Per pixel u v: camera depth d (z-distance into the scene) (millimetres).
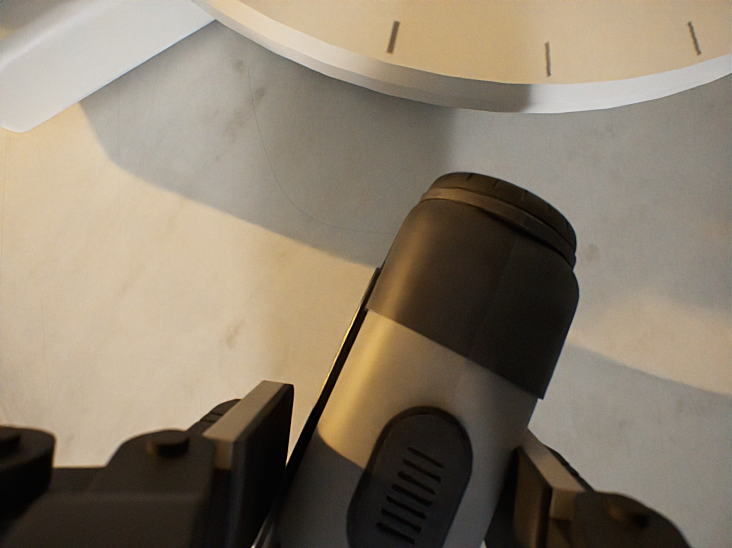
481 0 101
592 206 155
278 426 86
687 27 103
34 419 143
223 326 148
